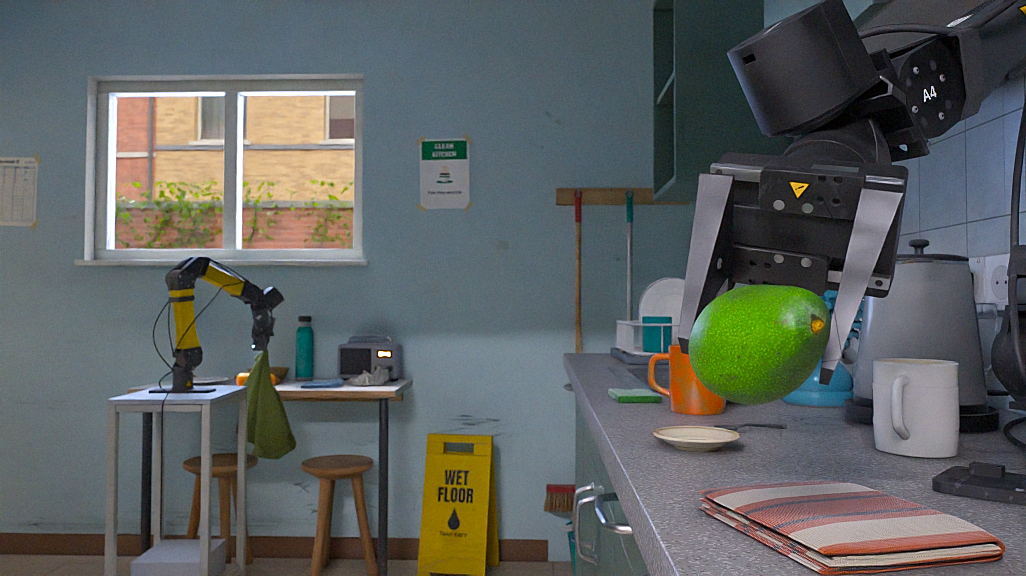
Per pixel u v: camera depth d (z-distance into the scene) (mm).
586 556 1550
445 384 3163
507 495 3141
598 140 3170
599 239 3158
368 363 3067
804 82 452
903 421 775
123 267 3225
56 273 3234
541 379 3150
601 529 1430
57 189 3244
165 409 2323
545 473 3138
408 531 3151
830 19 457
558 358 3150
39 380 3223
